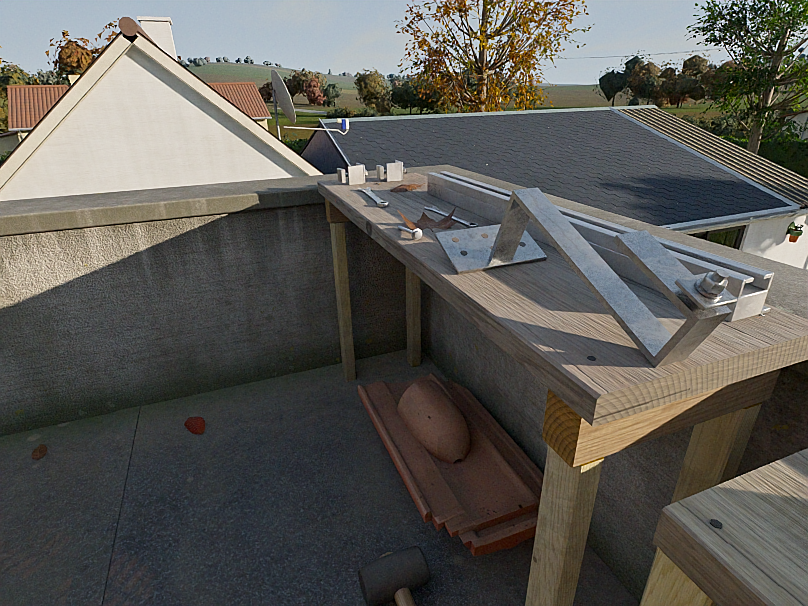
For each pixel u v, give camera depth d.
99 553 0.797
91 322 1.057
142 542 0.818
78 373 1.090
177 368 1.172
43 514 0.877
